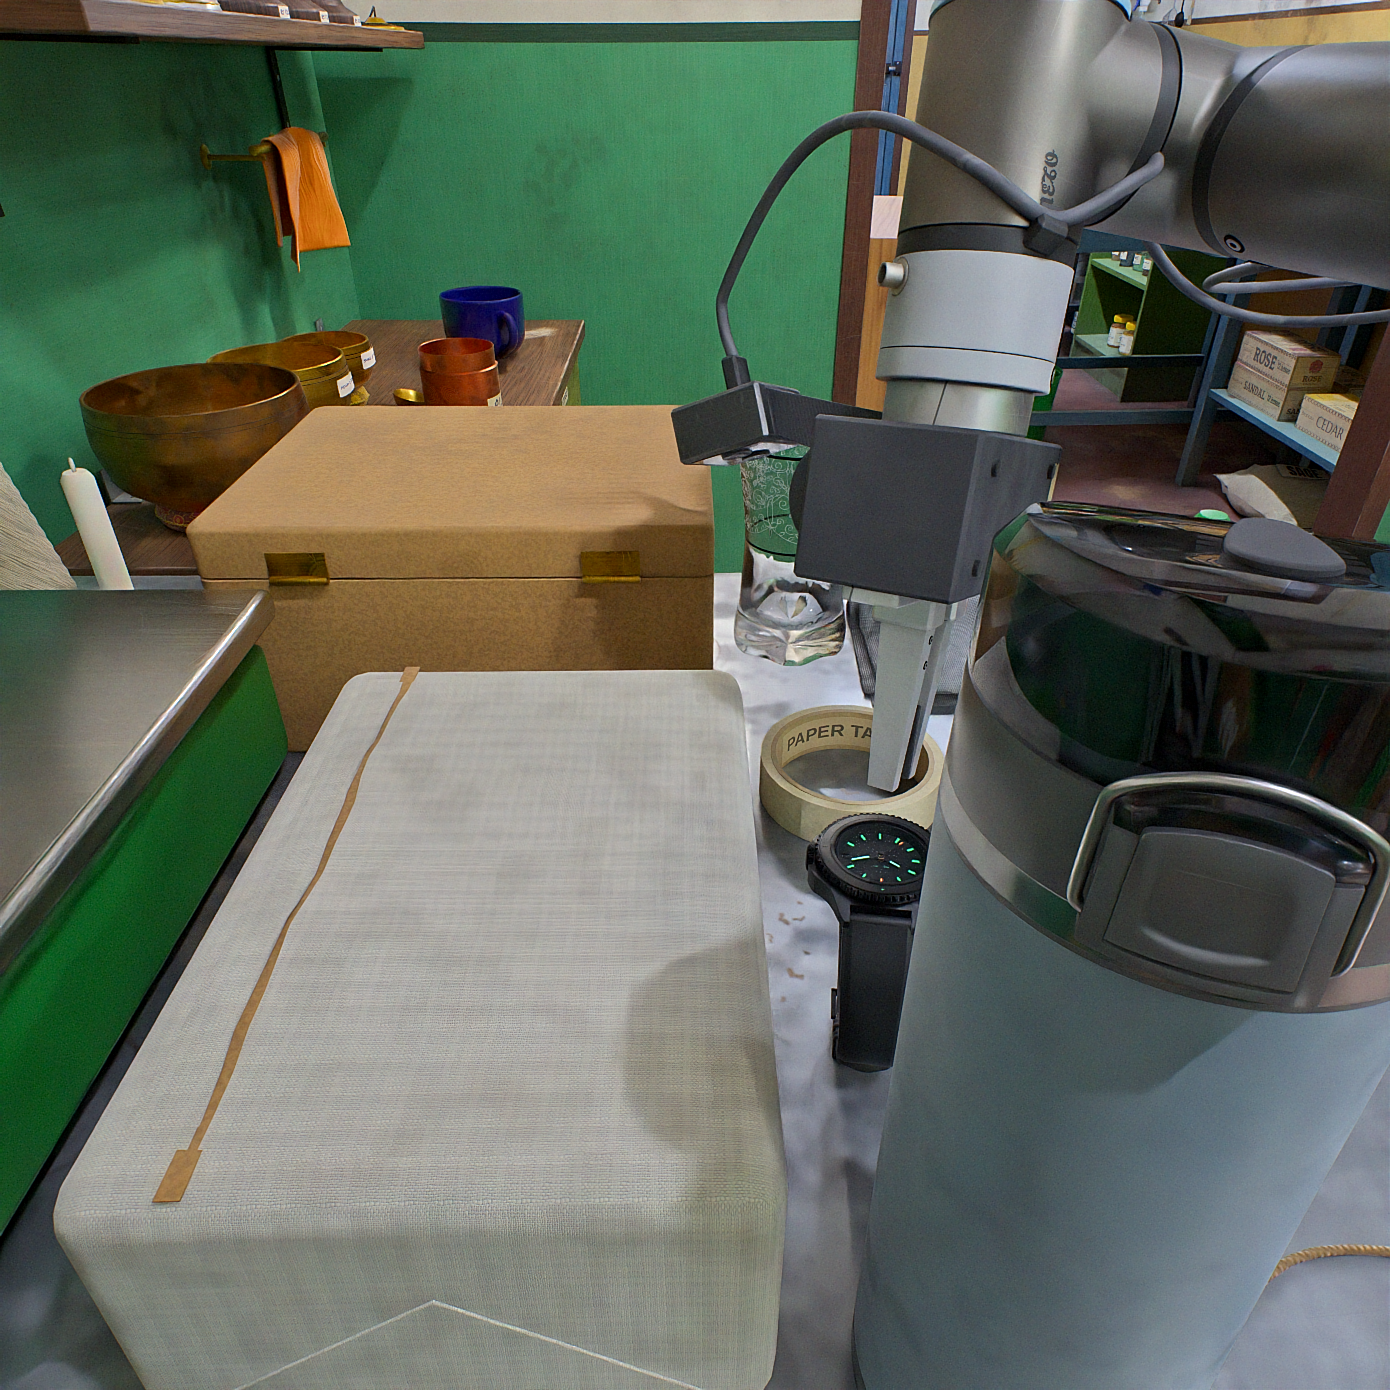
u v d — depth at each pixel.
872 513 0.328
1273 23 3.394
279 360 1.037
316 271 1.400
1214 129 0.333
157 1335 0.247
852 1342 0.276
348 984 0.273
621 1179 0.228
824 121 1.445
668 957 0.282
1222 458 3.328
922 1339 0.222
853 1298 0.299
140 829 0.371
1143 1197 0.165
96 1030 0.345
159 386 0.872
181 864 0.401
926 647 0.379
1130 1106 0.156
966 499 0.312
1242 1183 0.161
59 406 0.831
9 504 0.614
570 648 0.501
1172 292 3.667
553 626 0.494
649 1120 0.239
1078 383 4.115
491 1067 0.251
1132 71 0.324
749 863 0.320
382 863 0.314
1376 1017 0.143
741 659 0.618
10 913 0.287
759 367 1.628
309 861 0.315
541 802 0.341
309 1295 0.239
